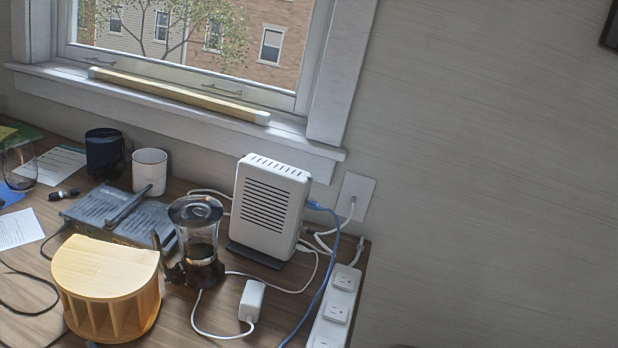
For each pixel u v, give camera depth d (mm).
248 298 552
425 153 743
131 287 444
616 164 632
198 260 573
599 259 720
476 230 780
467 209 766
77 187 773
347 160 796
